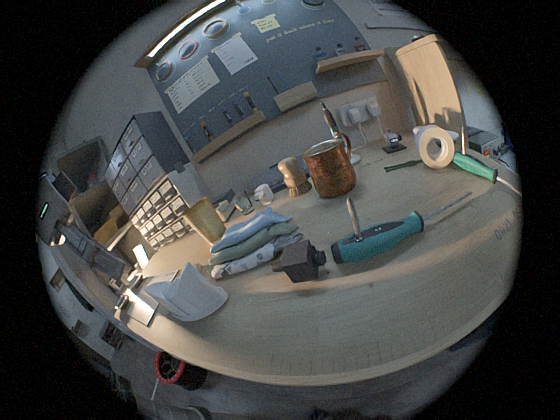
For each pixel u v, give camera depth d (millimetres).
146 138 397
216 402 547
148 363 930
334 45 307
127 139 390
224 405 523
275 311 172
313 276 179
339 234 227
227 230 393
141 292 391
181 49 313
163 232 618
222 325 183
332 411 362
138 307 316
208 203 379
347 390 448
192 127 507
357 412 300
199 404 522
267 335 148
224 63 371
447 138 160
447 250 109
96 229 871
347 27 248
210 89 427
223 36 302
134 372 780
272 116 479
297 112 479
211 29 275
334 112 463
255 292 212
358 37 246
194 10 165
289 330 144
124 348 1197
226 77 403
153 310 273
